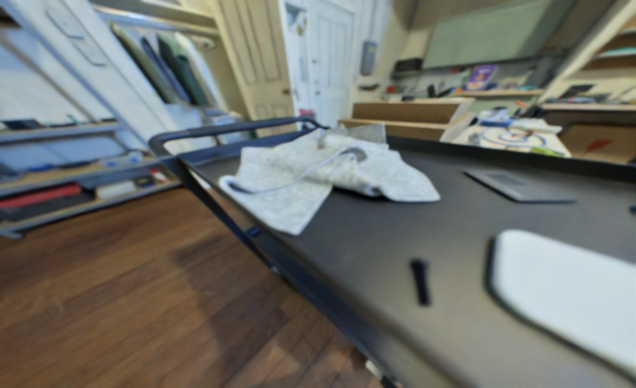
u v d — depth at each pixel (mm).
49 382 512
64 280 804
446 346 80
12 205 1004
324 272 85
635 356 70
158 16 1569
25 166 1165
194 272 825
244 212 150
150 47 1493
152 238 1034
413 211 171
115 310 684
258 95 1713
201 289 750
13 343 598
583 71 1506
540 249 117
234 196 161
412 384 249
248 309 675
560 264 107
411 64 3227
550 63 2462
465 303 95
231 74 2212
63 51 1033
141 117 1416
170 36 1693
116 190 1307
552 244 121
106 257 917
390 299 98
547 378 70
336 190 212
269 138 384
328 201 190
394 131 420
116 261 892
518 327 85
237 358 549
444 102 384
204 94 1926
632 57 1331
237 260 879
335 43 2292
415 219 160
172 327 628
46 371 533
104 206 1362
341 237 142
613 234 138
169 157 258
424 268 109
